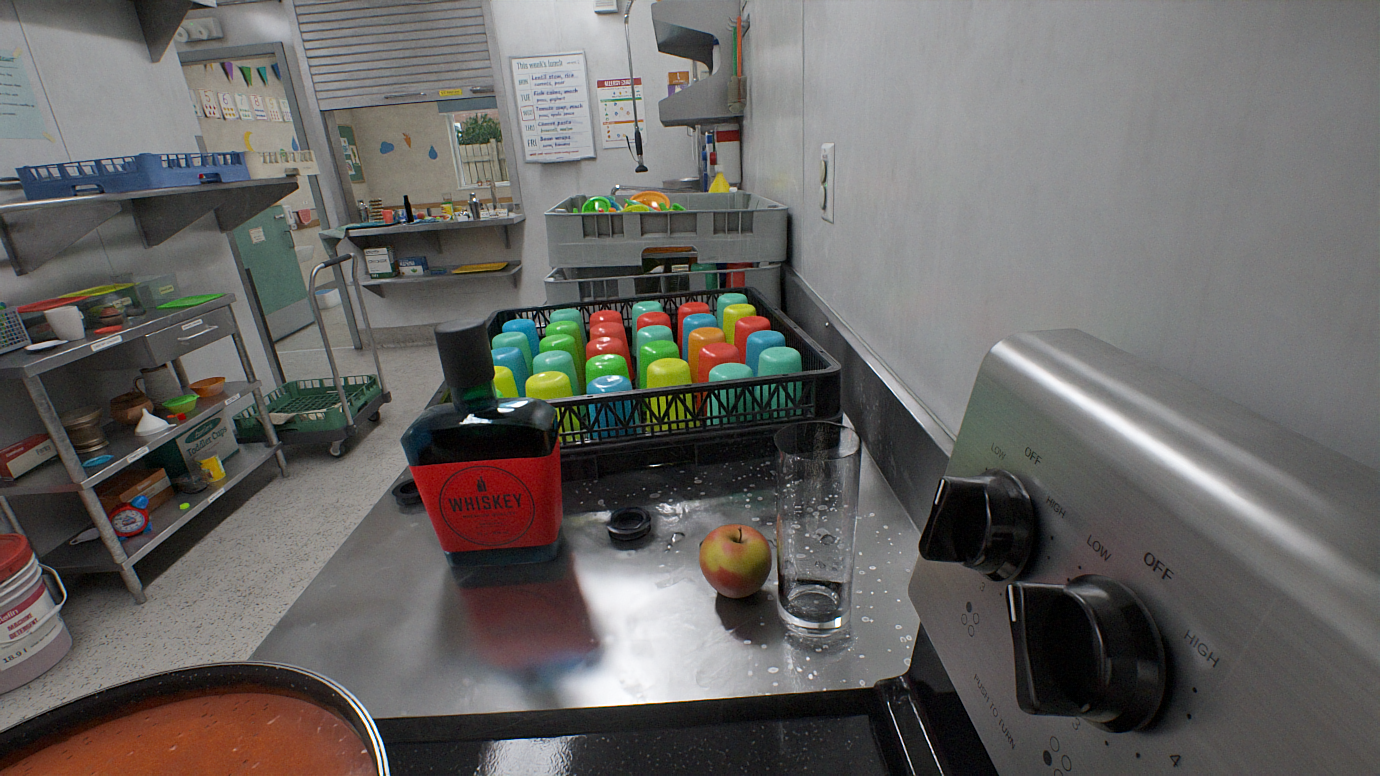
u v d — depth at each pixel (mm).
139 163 1899
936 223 543
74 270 2154
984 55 435
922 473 566
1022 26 384
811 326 1036
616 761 390
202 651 1731
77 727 295
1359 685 133
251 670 313
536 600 525
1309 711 143
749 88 1792
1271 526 162
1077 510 233
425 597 537
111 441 2041
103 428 2159
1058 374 264
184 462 2310
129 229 2395
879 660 441
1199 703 173
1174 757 178
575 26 3853
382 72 3889
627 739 405
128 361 2036
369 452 2913
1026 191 396
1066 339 293
